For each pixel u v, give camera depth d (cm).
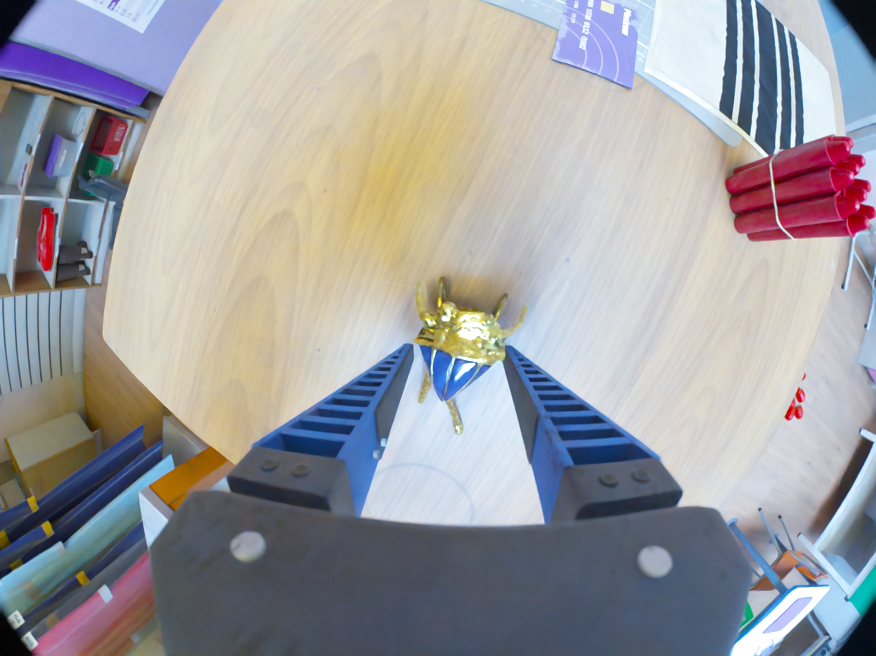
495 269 17.8
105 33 32.2
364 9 16.0
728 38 11.3
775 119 12.0
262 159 18.8
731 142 13.5
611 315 17.1
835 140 5.2
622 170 15.7
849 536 63.1
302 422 8.6
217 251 20.4
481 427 19.3
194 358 22.2
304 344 20.2
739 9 9.8
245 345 21.1
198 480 29.3
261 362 21.0
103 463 82.8
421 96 16.7
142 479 86.8
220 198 19.7
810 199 7.8
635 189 15.7
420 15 15.6
